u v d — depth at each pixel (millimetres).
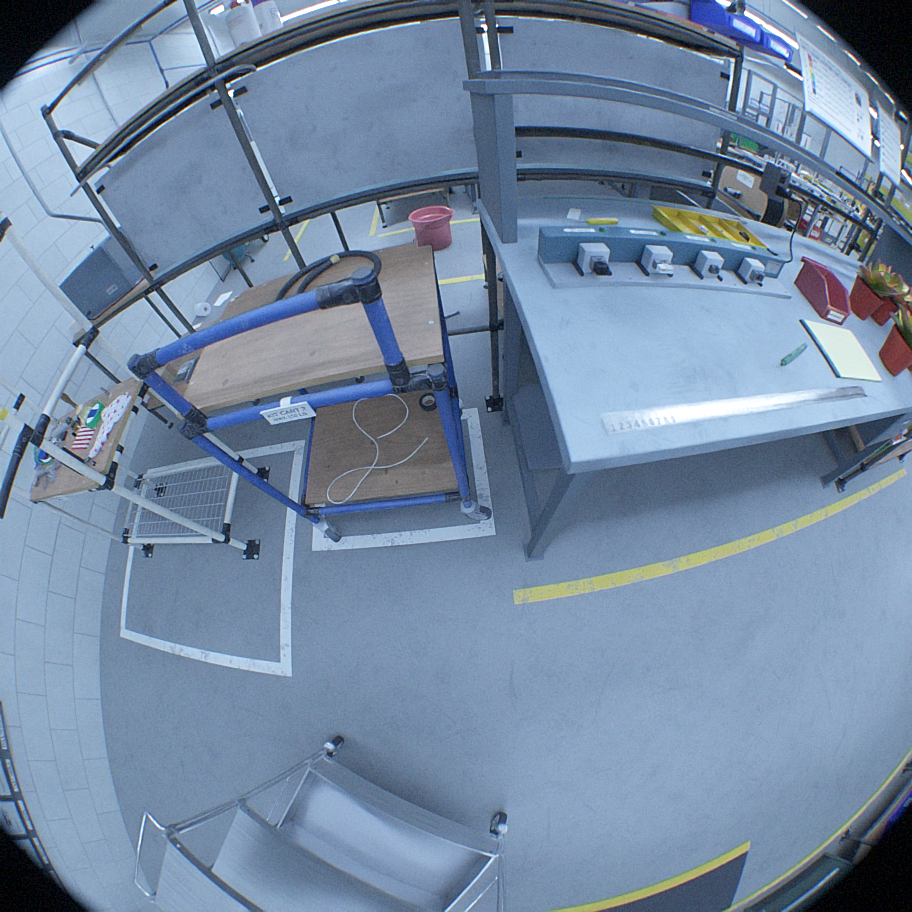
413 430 1144
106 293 892
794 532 963
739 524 1045
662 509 1138
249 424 1619
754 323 386
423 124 654
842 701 517
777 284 418
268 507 1372
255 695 995
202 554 1305
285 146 643
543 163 770
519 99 581
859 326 361
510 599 1084
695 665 852
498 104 302
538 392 1214
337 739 858
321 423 1216
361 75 490
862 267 295
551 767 785
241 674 1038
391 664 1027
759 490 1084
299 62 411
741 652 822
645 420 334
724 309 405
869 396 287
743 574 954
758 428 307
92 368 1340
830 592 789
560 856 582
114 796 600
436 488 1035
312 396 559
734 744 651
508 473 1299
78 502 1208
